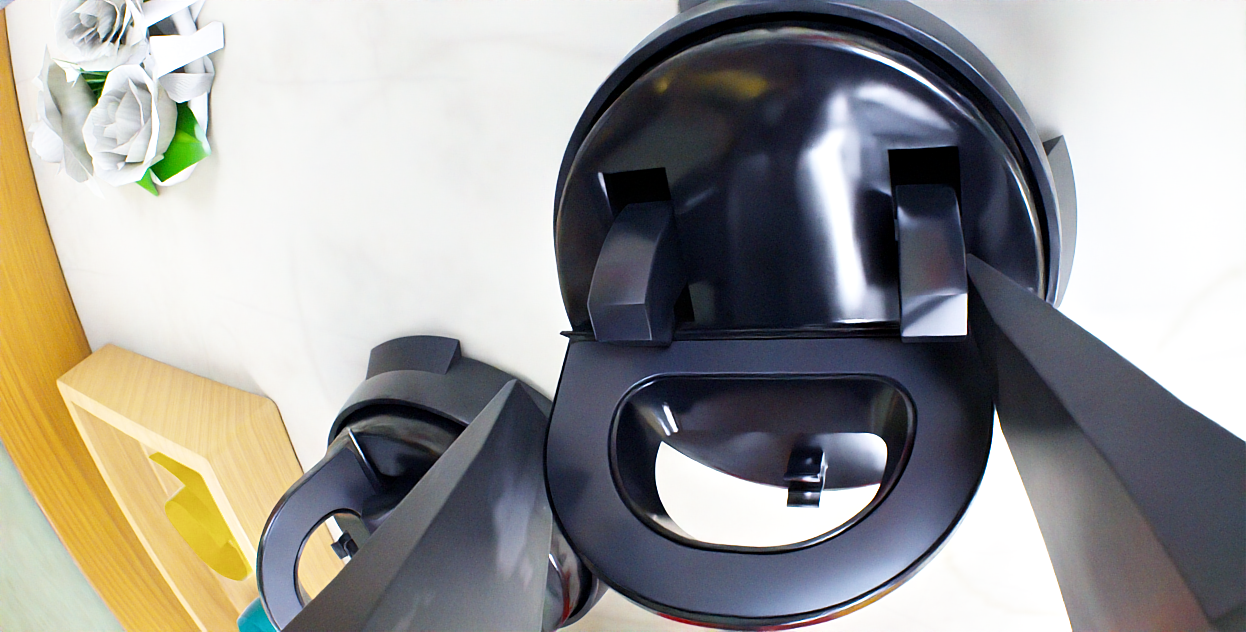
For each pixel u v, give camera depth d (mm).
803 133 83
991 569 135
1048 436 55
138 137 135
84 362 235
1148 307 96
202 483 224
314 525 143
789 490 104
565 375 105
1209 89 75
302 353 188
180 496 238
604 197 98
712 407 97
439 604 72
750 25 86
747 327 100
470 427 90
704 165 90
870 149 81
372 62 133
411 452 144
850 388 87
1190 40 73
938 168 94
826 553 72
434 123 135
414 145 139
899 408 83
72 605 253
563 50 118
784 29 80
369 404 155
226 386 214
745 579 73
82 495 260
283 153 155
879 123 79
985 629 144
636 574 79
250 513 196
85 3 121
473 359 158
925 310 73
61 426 249
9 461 224
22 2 177
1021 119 79
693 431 112
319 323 178
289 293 178
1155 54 78
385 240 155
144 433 193
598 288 90
